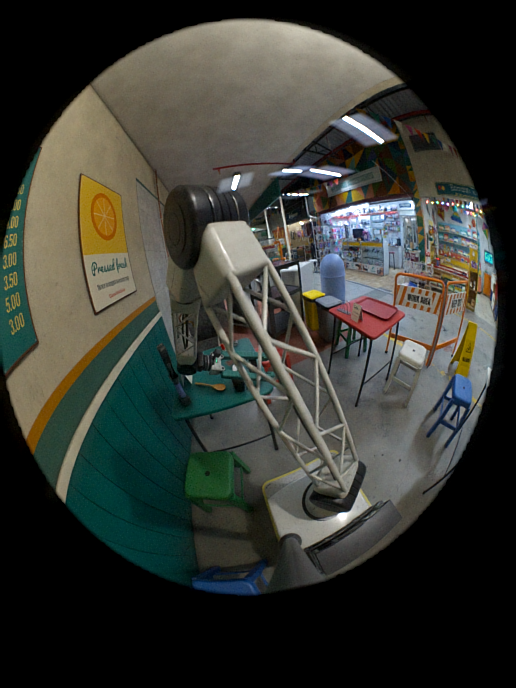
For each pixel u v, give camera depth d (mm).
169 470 649
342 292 2305
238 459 756
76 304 389
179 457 847
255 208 4877
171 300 348
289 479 592
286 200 8815
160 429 795
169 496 483
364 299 1347
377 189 2945
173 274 304
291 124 1185
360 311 1052
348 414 1063
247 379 241
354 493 173
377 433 757
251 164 2103
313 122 1088
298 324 237
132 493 273
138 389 734
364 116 814
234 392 797
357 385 1293
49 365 179
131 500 236
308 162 5068
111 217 676
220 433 1246
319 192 5749
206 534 381
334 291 2314
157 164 1417
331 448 859
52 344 216
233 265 189
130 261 960
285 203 9070
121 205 793
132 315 898
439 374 680
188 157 1566
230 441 1156
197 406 739
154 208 1567
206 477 562
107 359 548
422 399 675
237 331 3109
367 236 4361
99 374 459
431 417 452
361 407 1057
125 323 793
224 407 717
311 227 7208
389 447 582
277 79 497
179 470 752
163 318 1467
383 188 2707
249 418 1360
